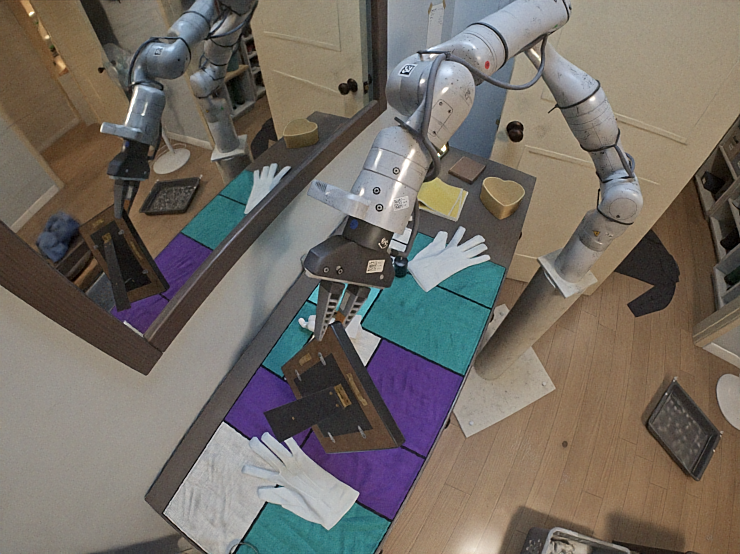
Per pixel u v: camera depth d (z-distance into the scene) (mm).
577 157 1057
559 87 465
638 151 938
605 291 1734
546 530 983
